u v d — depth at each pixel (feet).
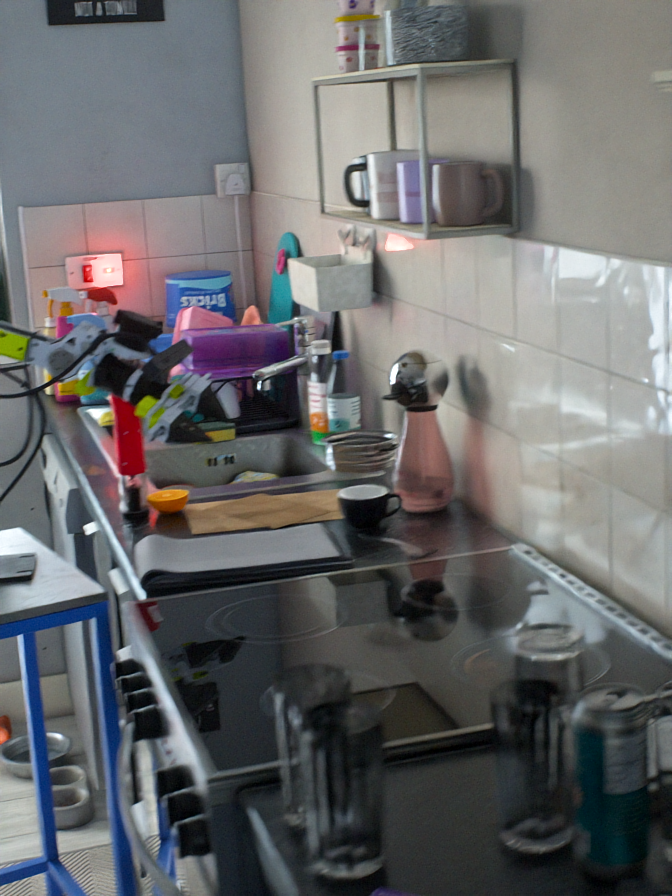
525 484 7.338
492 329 7.526
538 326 6.954
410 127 8.462
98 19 11.967
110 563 8.753
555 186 6.647
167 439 7.424
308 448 9.754
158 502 8.275
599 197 6.234
